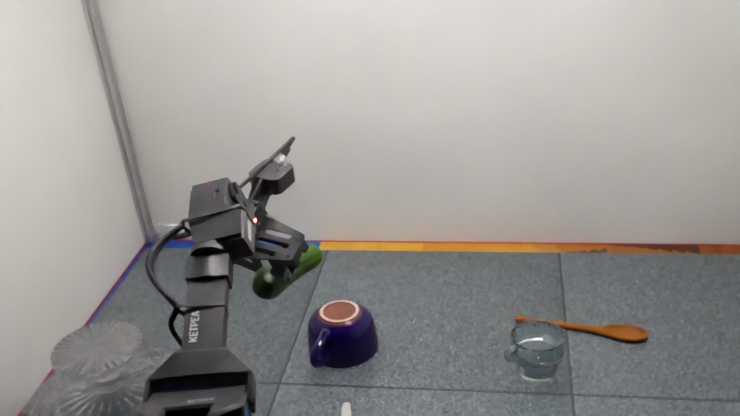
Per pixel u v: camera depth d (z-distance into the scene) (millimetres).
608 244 1723
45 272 1477
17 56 1391
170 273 1752
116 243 1743
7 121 1364
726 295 1535
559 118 1602
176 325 1585
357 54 1594
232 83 1663
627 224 1699
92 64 1641
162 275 1747
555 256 1695
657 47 1505
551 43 1529
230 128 1716
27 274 1422
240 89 1667
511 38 1535
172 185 1809
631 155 1620
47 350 1484
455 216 1748
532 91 1582
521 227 1738
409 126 1656
